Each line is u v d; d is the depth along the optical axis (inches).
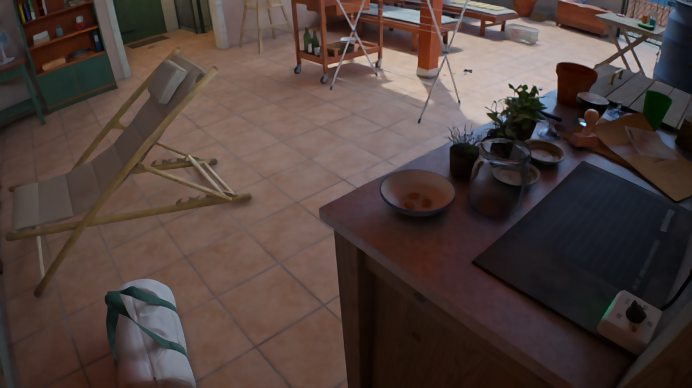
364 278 28.60
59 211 61.33
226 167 94.70
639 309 15.75
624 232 22.73
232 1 174.13
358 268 27.32
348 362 39.30
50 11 121.32
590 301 18.61
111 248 71.73
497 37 196.46
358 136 105.44
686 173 28.32
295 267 67.94
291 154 98.71
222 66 161.43
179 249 71.70
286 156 97.99
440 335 26.28
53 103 132.78
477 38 192.76
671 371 11.18
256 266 68.20
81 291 62.33
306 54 139.12
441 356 27.53
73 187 67.68
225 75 151.14
